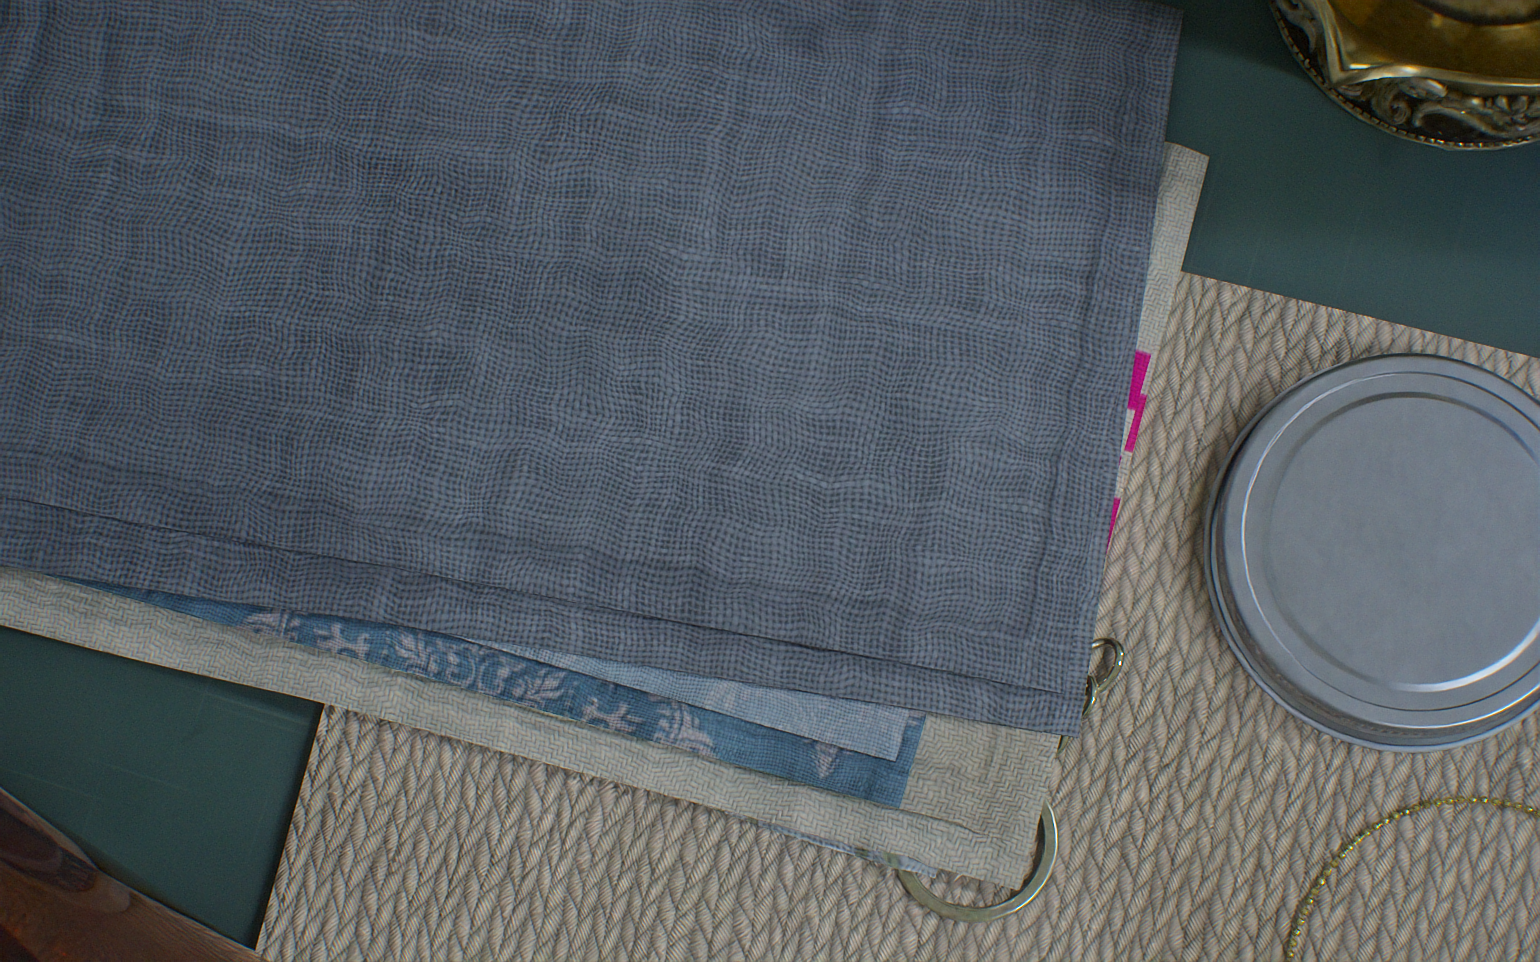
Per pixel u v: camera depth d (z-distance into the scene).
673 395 0.628
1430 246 0.646
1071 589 0.622
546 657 0.620
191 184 0.643
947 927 0.615
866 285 0.633
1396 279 0.645
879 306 0.632
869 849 0.614
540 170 0.638
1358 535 0.619
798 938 0.615
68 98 0.647
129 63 0.648
